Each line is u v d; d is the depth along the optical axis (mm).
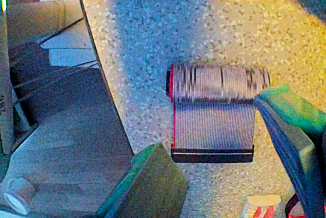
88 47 816
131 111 163
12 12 448
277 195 191
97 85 1137
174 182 77
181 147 165
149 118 164
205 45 134
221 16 123
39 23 604
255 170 179
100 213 51
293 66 131
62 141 1364
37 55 1075
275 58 131
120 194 55
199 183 192
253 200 190
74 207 1756
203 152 164
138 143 176
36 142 1408
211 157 164
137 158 75
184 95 126
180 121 159
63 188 1631
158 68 145
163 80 148
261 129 159
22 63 1106
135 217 51
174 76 126
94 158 1399
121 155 1357
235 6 118
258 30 124
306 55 125
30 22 551
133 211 51
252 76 122
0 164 202
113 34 135
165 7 124
